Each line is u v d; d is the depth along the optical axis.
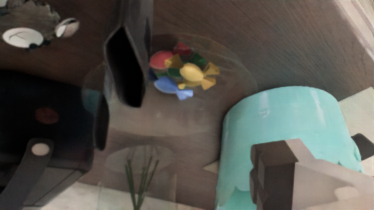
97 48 0.385
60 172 0.373
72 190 0.581
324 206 0.075
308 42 0.451
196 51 0.419
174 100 0.475
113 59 0.247
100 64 0.402
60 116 0.385
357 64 0.509
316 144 0.457
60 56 0.383
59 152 0.368
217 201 0.461
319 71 0.501
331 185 0.100
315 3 0.406
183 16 0.378
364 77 0.538
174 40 0.399
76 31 0.365
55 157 0.364
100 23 0.364
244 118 0.486
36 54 0.376
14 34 0.311
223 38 0.413
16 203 0.352
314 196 0.104
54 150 0.366
